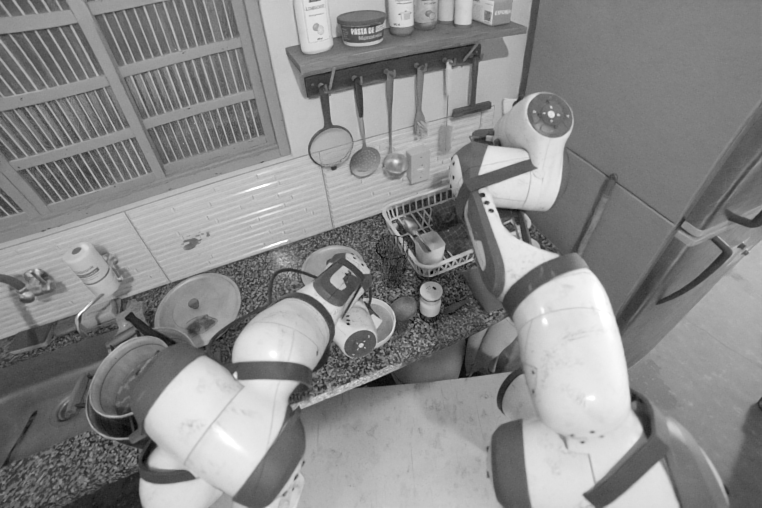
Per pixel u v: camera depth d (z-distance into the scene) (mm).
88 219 957
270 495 342
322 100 987
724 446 1479
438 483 828
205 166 1045
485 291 1091
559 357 331
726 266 1153
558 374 324
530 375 355
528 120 497
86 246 878
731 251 805
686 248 816
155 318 1077
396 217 1343
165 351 386
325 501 812
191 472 371
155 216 1021
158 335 884
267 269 1219
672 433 310
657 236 882
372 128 1158
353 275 694
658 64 750
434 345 981
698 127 713
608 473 309
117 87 825
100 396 769
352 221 1354
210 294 1130
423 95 1157
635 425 317
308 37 808
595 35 874
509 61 1205
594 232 1094
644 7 737
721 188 706
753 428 1525
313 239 1312
